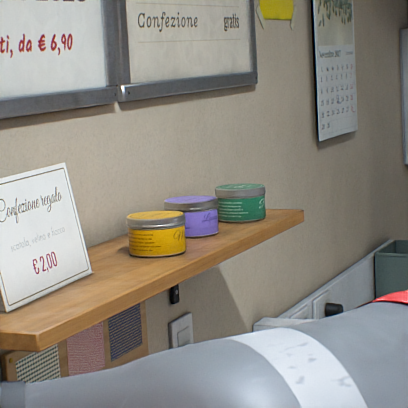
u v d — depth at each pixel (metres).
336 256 2.635
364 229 2.854
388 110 3.060
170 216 1.453
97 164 1.582
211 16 1.922
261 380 0.502
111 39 1.584
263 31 2.174
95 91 1.545
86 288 1.280
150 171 1.735
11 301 1.182
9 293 1.181
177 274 1.374
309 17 2.429
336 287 2.572
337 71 2.563
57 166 1.331
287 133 2.308
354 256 2.775
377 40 2.948
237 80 2.019
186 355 0.523
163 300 1.784
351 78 2.667
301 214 1.799
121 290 1.261
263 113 2.180
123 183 1.654
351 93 2.669
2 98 1.342
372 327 0.582
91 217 1.569
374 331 0.576
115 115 1.628
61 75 1.473
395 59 3.127
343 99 2.609
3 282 1.174
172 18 1.780
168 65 1.770
